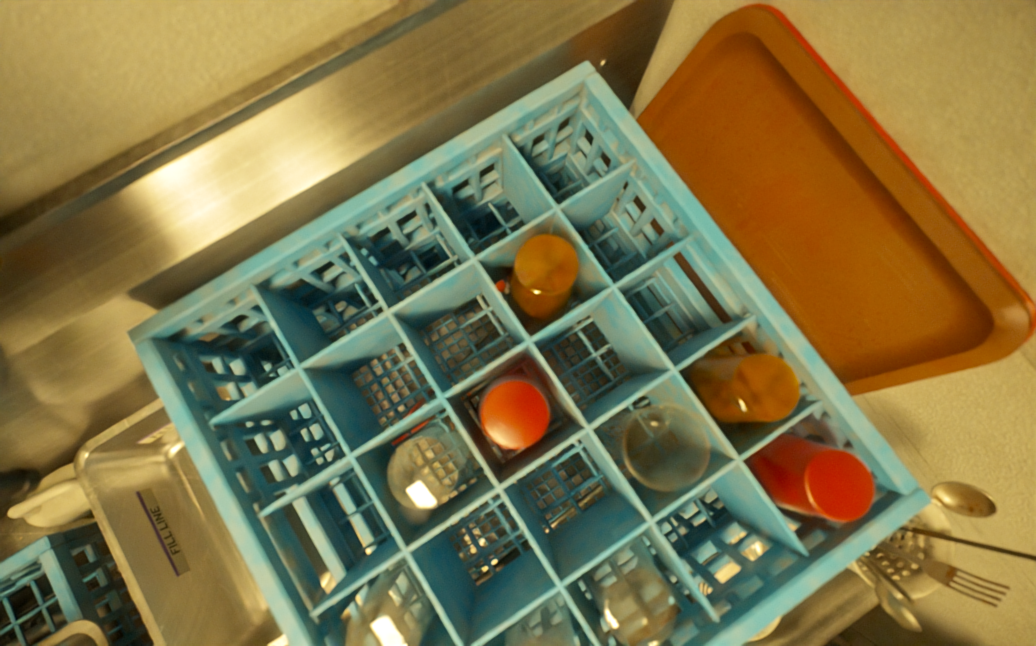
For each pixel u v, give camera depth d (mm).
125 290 352
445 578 388
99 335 382
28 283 326
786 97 408
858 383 447
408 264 575
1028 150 296
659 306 572
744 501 402
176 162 325
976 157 322
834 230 423
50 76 250
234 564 565
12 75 240
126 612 511
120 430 497
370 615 424
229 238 367
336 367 434
